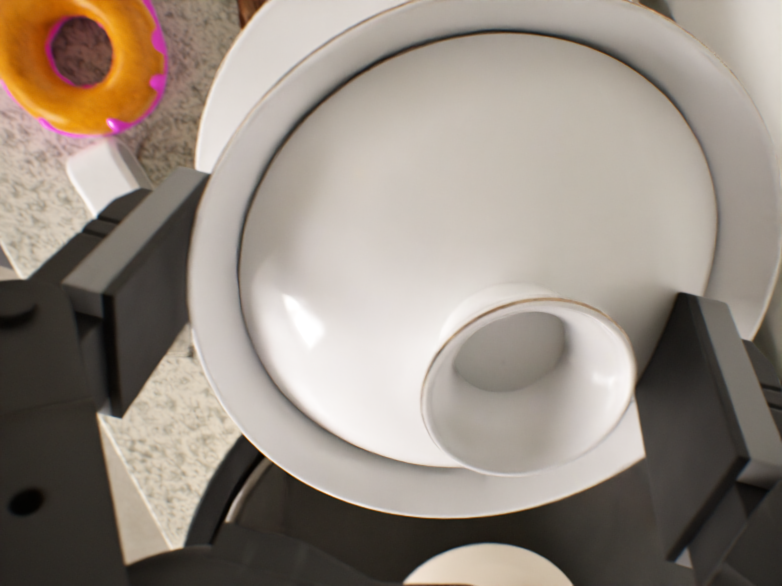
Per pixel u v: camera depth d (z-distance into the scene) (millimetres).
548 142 99
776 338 519
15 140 460
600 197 101
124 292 88
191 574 59
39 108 424
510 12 97
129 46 418
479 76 99
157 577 59
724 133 111
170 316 107
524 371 109
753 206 116
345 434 127
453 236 99
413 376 109
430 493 141
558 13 98
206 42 454
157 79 429
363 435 124
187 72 457
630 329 112
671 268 111
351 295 105
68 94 426
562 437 105
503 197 99
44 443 60
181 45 454
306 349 113
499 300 97
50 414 62
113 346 90
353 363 110
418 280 102
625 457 139
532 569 334
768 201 114
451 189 98
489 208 99
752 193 115
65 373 73
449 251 100
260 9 134
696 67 102
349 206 101
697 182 112
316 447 133
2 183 466
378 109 100
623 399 99
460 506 141
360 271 103
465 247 100
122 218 105
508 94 99
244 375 123
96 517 55
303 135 105
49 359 74
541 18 99
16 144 461
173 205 103
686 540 93
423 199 99
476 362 107
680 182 109
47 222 472
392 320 105
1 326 76
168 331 108
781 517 76
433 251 100
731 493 86
